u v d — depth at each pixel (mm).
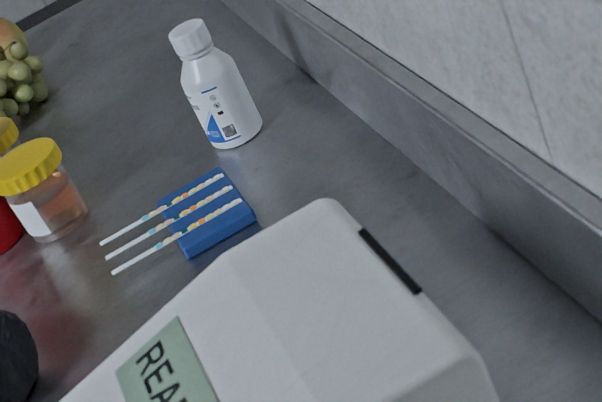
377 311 476
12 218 894
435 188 713
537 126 536
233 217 762
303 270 525
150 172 903
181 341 534
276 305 510
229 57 857
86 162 973
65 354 725
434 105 638
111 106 1060
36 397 697
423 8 604
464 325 590
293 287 516
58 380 703
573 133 496
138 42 1184
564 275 563
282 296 514
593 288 530
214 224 765
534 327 567
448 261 643
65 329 752
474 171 618
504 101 561
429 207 698
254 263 547
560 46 458
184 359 521
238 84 858
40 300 800
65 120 1079
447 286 624
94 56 1205
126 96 1066
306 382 456
